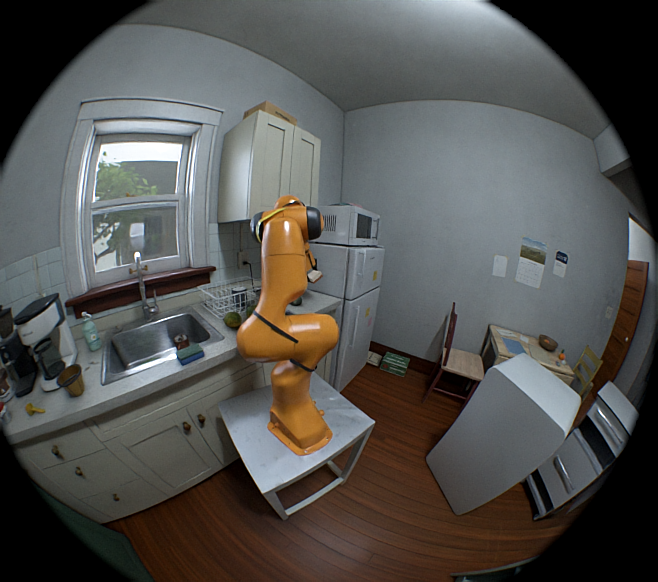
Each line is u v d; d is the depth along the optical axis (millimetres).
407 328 1860
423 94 974
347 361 1470
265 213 512
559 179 521
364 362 1870
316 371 1287
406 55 542
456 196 1267
